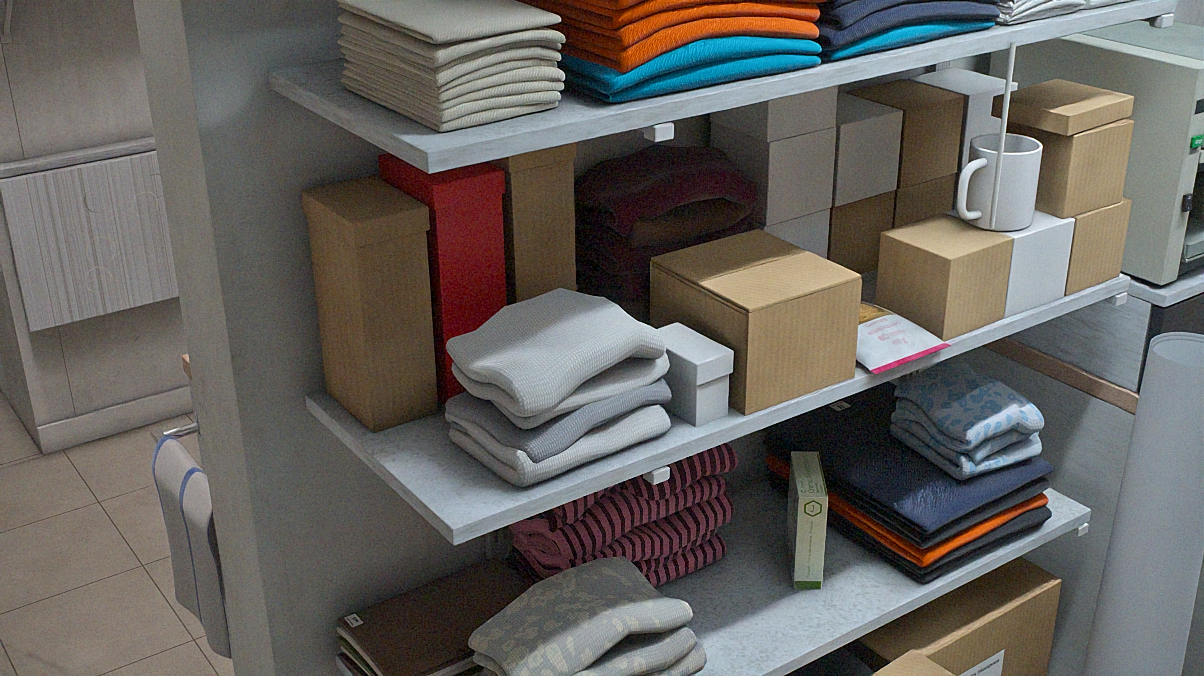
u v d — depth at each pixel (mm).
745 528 1865
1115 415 1876
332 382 1461
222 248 1383
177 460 1894
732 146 1646
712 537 1779
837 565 1785
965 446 1740
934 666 1677
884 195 1738
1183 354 1636
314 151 1404
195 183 1377
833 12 1318
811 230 1682
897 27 1365
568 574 1545
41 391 3503
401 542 1649
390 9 1179
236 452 1503
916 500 1740
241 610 1662
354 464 1569
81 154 3306
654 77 1213
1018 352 1990
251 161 1368
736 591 1736
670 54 1205
